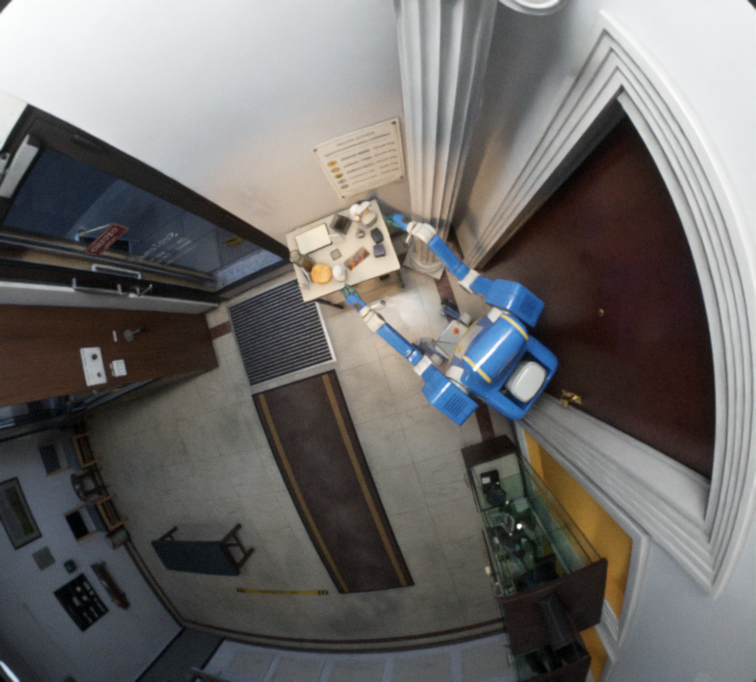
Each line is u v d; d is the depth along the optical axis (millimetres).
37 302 943
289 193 1282
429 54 400
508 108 725
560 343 1294
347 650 2627
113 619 1981
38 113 249
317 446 2525
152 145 636
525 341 839
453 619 2452
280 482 2594
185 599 2954
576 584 721
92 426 2979
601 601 706
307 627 2685
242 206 1233
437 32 333
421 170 902
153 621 2610
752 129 94
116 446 2910
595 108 383
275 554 2656
